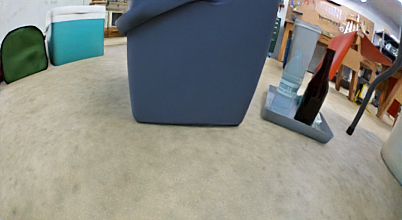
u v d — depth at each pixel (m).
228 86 0.259
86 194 0.141
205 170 0.214
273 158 0.253
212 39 0.209
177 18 0.185
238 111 0.297
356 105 1.007
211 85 0.253
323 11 2.145
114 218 0.128
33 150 0.161
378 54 0.707
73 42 0.617
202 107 0.276
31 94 0.307
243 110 0.299
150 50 0.206
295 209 0.161
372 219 0.107
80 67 0.580
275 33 2.646
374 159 0.267
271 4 0.186
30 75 0.451
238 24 0.200
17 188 0.096
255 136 0.307
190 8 0.179
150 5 0.161
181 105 0.267
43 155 0.162
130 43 0.200
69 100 0.317
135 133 0.260
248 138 0.297
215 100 0.272
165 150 0.237
